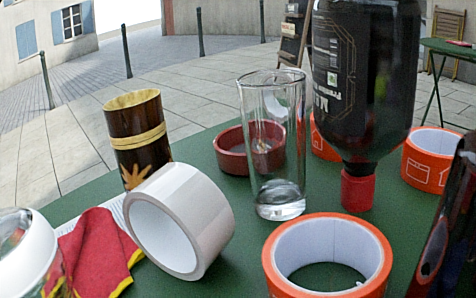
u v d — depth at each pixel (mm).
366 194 348
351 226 266
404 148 400
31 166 2002
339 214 273
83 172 1874
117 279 253
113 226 302
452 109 2770
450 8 3331
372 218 350
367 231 255
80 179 1795
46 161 2060
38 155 2180
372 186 347
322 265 294
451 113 2673
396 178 417
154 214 288
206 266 248
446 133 425
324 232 277
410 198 380
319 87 280
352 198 348
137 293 255
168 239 294
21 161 2103
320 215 272
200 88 3373
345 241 278
